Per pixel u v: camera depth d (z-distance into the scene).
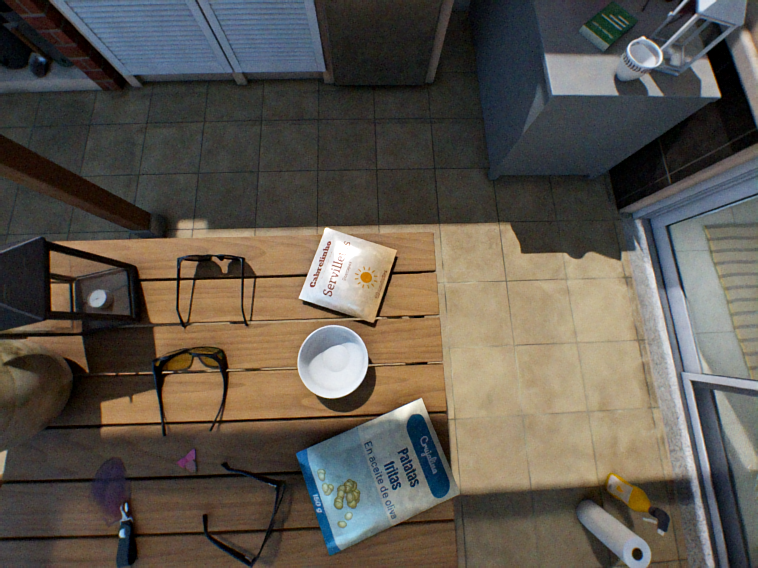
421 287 0.584
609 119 1.032
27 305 0.373
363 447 0.483
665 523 0.952
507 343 1.296
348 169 1.446
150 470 0.504
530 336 1.305
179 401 0.528
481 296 1.336
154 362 0.510
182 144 1.450
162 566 0.476
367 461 0.476
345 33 1.225
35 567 0.469
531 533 1.147
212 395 0.532
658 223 1.385
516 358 1.284
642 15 0.982
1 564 0.468
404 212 1.408
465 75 1.581
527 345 1.297
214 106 1.499
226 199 1.397
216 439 0.517
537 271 1.367
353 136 1.485
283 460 0.514
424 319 0.571
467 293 1.337
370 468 0.474
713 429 1.160
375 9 1.134
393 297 0.578
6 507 0.485
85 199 0.975
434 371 0.552
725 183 1.090
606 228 1.422
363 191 1.425
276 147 1.460
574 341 1.306
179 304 0.564
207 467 0.508
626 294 1.357
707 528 1.164
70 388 0.501
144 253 0.582
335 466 0.477
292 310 0.567
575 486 1.185
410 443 0.488
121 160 1.424
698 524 1.167
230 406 0.529
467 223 1.406
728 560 1.106
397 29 1.216
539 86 0.988
